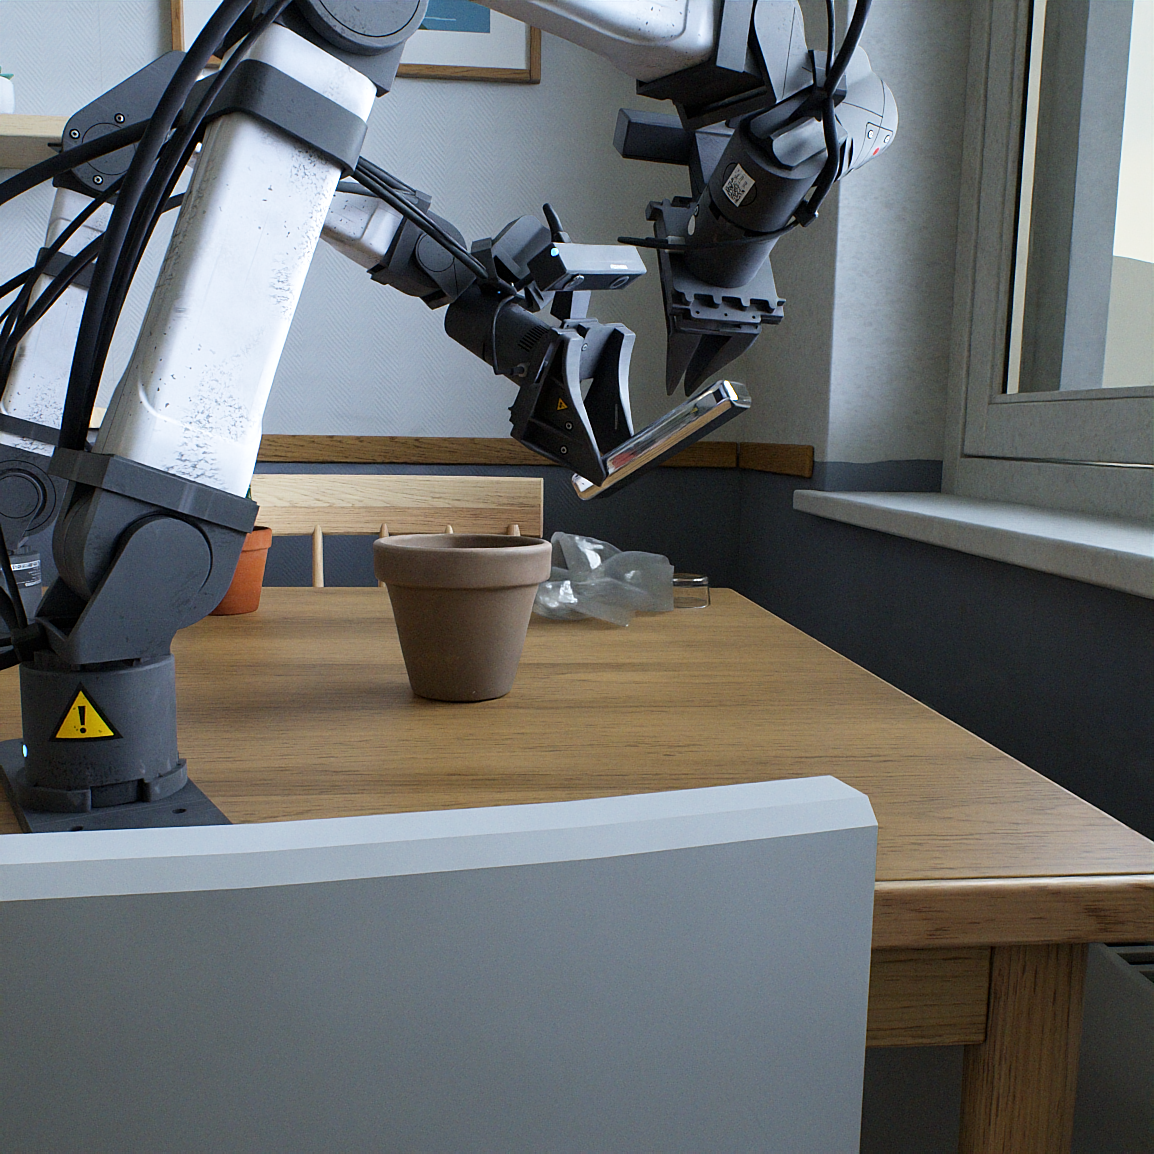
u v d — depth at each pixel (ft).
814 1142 0.638
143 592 1.472
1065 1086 1.558
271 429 5.524
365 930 0.541
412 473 5.625
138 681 1.518
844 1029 0.634
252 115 1.526
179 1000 0.525
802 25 2.061
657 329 5.649
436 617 2.192
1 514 2.663
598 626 3.167
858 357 4.445
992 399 4.170
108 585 1.445
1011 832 1.576
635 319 5.630
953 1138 2.596
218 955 0.525
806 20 4.740
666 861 0.580
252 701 2.247
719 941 0.598
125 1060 0.525
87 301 1.480
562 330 2.916
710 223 2.270
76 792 1.487
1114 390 3.392
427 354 5.550
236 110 1.517
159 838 0.549
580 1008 0.576
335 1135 0.552
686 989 0.595
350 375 5.527
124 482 1.461
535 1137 0.580
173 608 1.498
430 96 5.380
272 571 5.623
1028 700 2.877
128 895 0.514
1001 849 1.511
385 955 0.545
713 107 2.213
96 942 0.515
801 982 0.619
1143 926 1.431
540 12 1.846
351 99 1.582
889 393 4.479
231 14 1.348
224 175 1.525
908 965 1.549
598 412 3.136
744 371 5.724
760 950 0.607
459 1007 0.559
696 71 1.989
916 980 1.554
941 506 3.665
